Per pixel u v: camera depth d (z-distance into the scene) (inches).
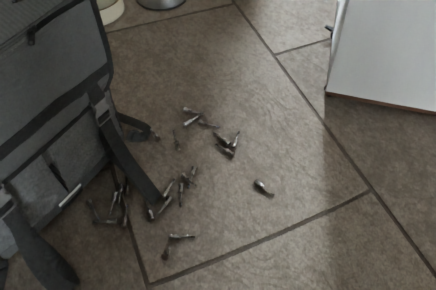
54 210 30.39
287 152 39.35
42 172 27.22
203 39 51.94
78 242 30.13
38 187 27.26
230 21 55.31
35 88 23.72
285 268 30.19
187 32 52.80
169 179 35.91
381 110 44.48
